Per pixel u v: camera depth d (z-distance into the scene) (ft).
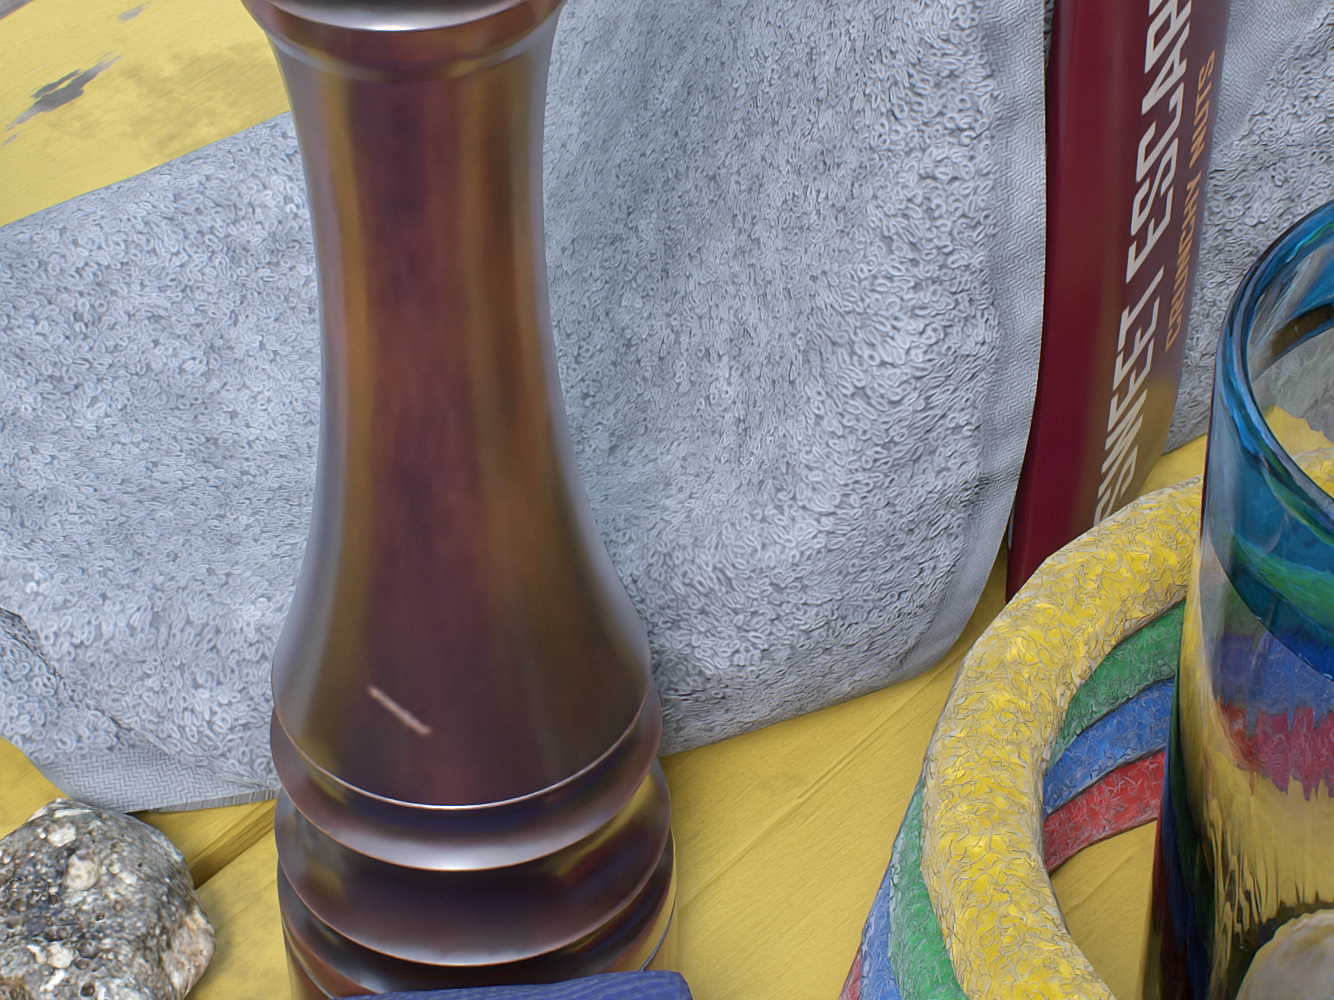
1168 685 1.764
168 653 1.822
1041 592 1.639
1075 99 1.626
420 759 1.556
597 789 1.605
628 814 1.649
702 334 1.807
